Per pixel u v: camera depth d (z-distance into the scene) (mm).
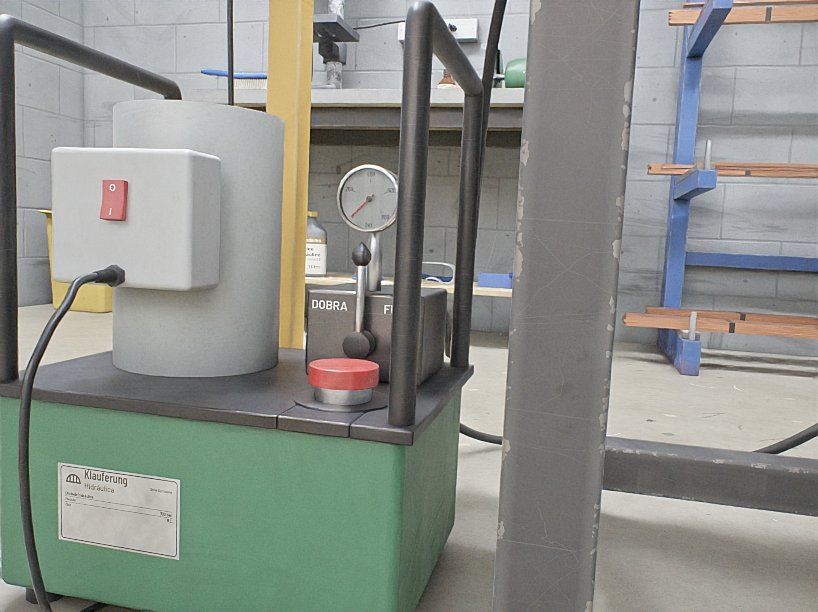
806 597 725
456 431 773
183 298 654
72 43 665
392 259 2783
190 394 596
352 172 663
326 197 2827
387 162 2752
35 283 2863
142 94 2987
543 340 337
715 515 938
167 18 2926
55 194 613
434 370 729
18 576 630
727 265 2444
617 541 841
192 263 592
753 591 733
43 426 608
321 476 548
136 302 663
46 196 2888
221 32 2872
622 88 318
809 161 2389
